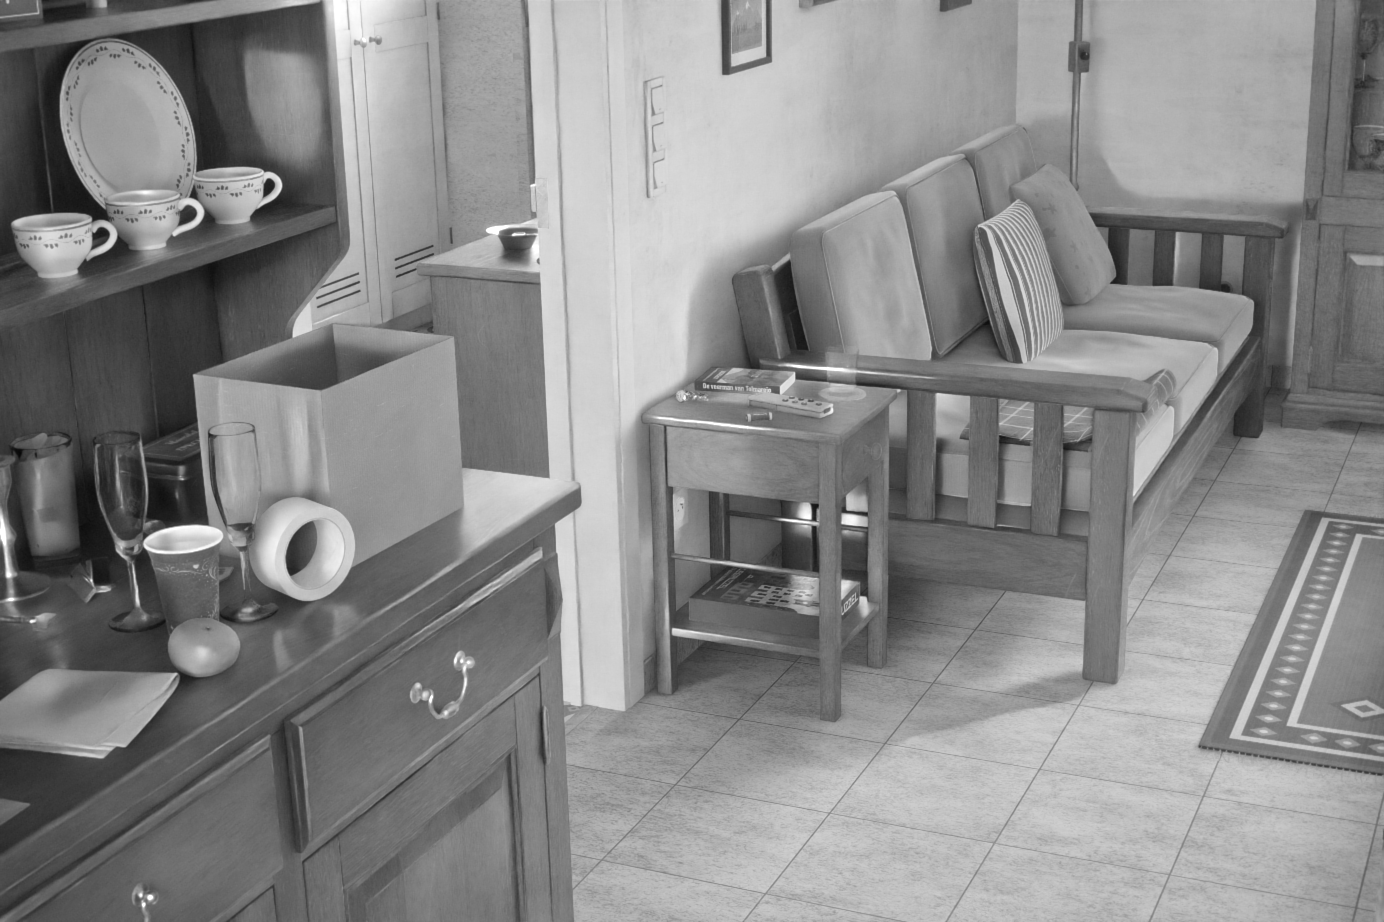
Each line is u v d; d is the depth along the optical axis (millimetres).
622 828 3518
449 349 2365
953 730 3869
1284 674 4065
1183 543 4837
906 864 3374
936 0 5364
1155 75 6019
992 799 3592
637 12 3707
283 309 2552
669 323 3990
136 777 1764
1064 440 4117
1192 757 3733
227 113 2499
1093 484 3944
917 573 4173
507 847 2507
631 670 3982
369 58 6579
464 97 7018
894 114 5140
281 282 2541
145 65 2389
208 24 2472
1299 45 5822
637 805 3600
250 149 2501
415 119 6890
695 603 4028
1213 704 3954
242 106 2487
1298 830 3452
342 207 2479
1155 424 4340
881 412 3960
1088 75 6102
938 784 3653
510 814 2511
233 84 2482
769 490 3827
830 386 4032
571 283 3747
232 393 2210
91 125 2311
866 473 3914
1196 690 4020
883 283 4405
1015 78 6182
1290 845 3402
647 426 3946
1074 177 5950
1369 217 5481
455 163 7111
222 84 2489
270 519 2121
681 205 3982
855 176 4915
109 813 1735
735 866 3380
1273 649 4189
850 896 3277
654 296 3911
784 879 3335
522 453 4210
